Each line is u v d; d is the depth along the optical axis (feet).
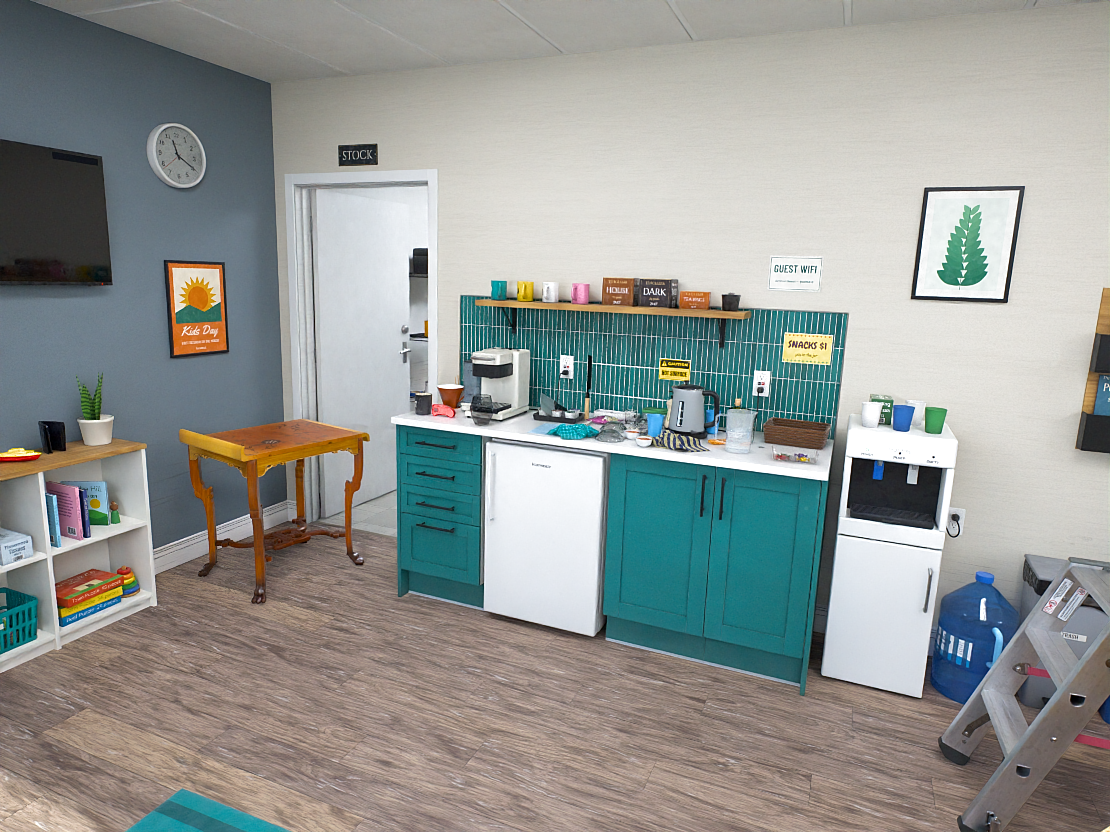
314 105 12.802
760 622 9.105
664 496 9.350
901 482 9.049
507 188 11.566
